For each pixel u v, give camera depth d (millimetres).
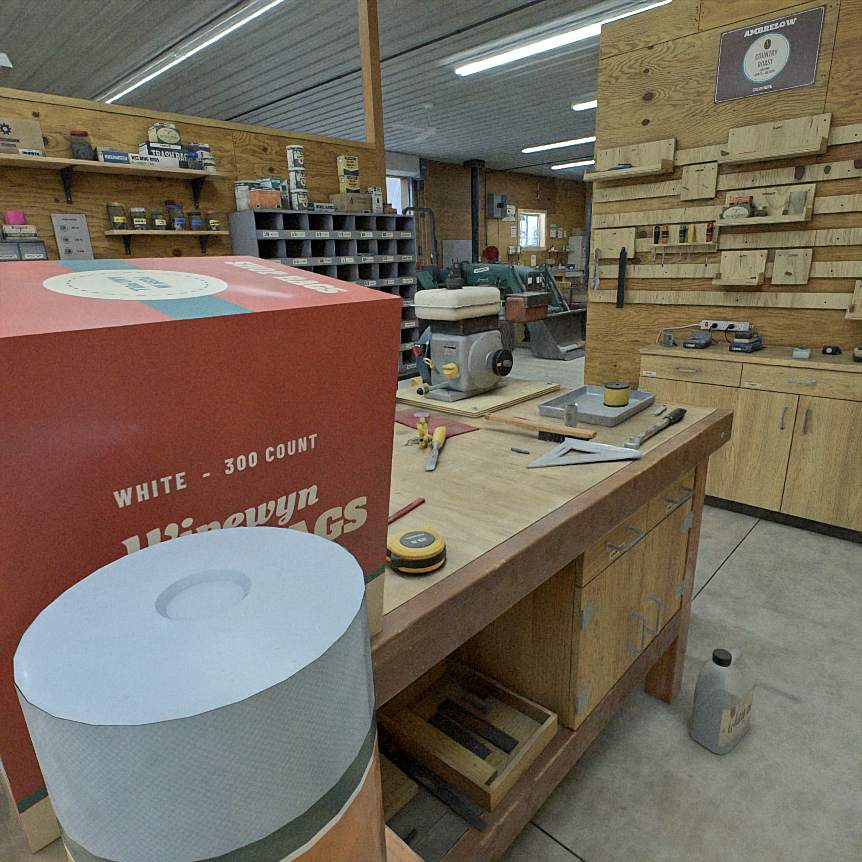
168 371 385
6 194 2621
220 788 208
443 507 1015
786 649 2012
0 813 470
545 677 1270
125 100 7155
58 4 4503
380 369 532
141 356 369
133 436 383
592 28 5154
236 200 3330
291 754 221
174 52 5436
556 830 1409
